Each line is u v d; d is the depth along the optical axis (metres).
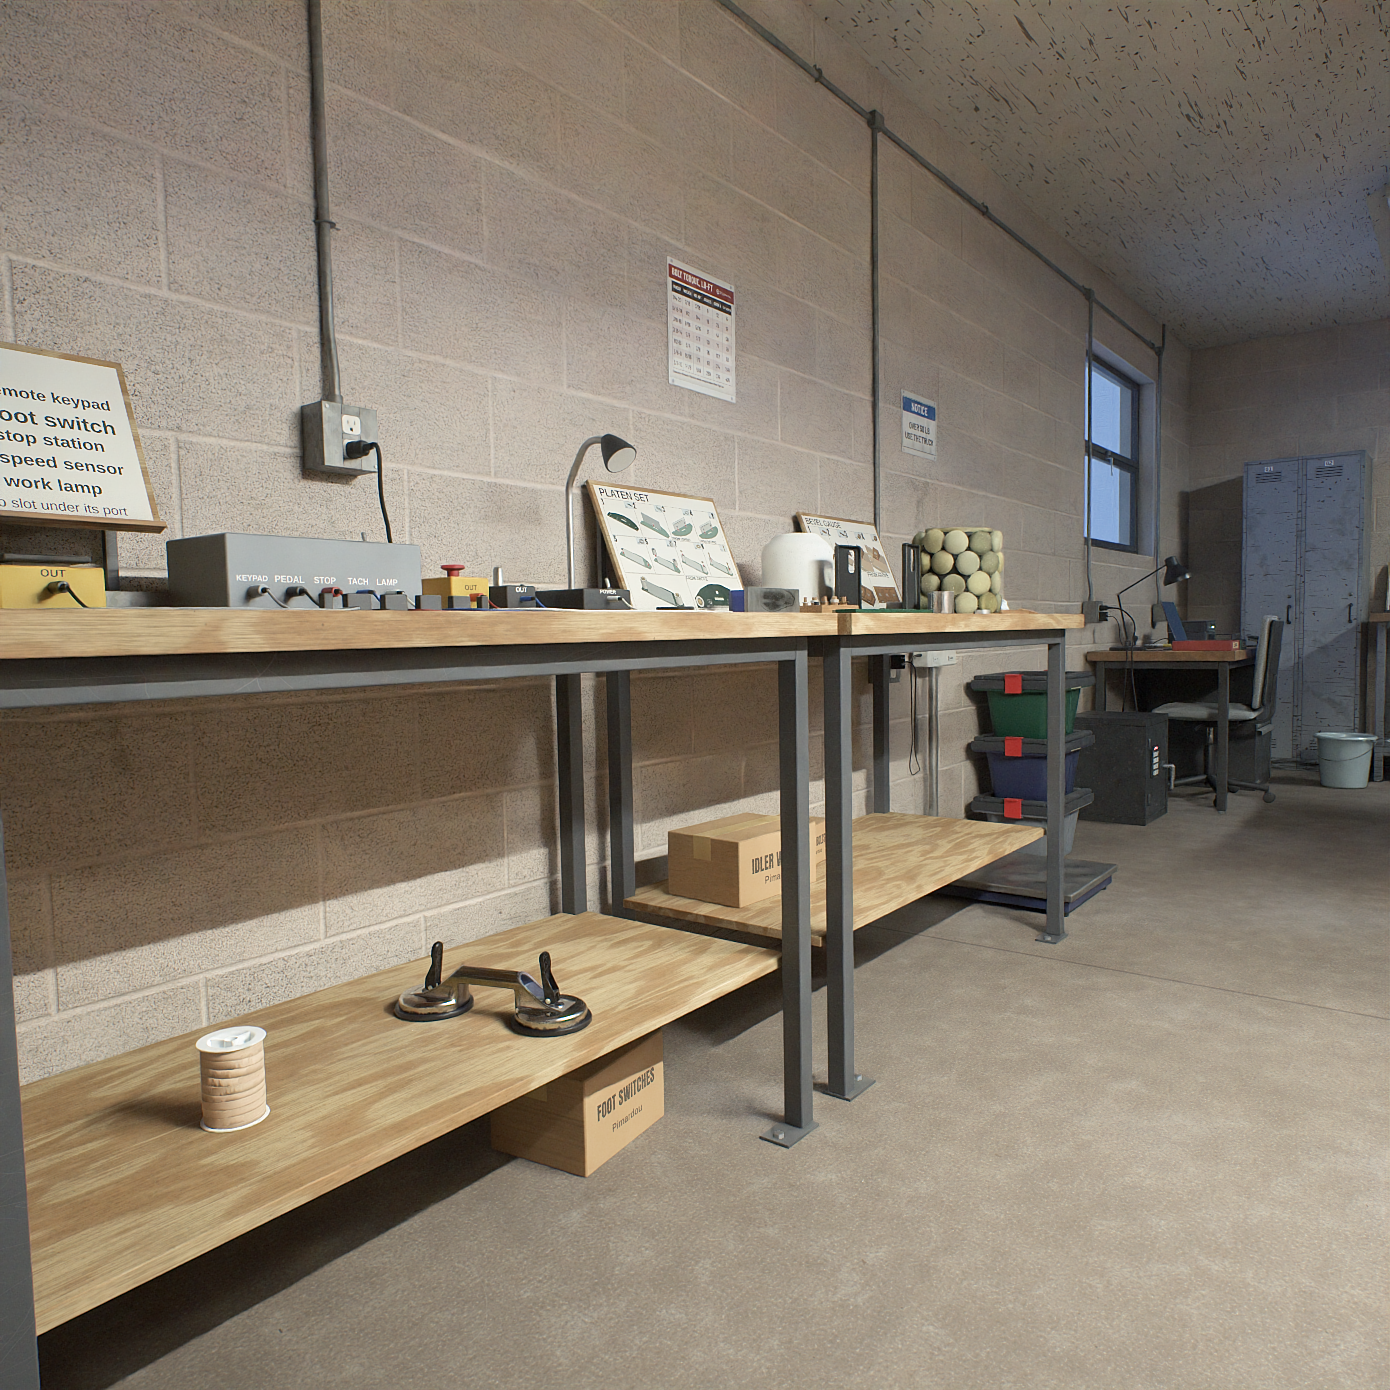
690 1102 1.890
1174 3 2.846
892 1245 1.441
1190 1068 1.994
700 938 1.902
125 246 1.437
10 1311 0.811
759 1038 2.180
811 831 2.289
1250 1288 1.333
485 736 1.980
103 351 1.418
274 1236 1.491
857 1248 1.435
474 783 1.961
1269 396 6.243
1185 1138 1.724
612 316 2.232
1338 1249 1.412
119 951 1.455
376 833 1.789
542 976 1.495
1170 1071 1.982
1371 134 3.639
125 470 1.373
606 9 2.192
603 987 1.649
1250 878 3.456
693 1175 1.636
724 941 1.881
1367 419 5.948
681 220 2.417
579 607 1.850
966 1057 2.064
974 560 2.346
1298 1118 1.786
